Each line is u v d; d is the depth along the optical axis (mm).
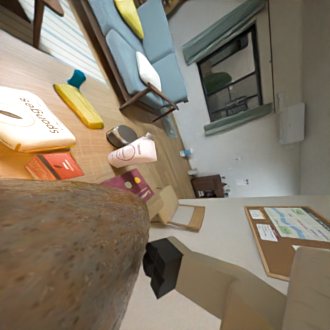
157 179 1775
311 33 1482
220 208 1234
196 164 3217
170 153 2378
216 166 3010
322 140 1666
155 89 1126
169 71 1412
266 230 787
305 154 2085
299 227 747
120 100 1400
